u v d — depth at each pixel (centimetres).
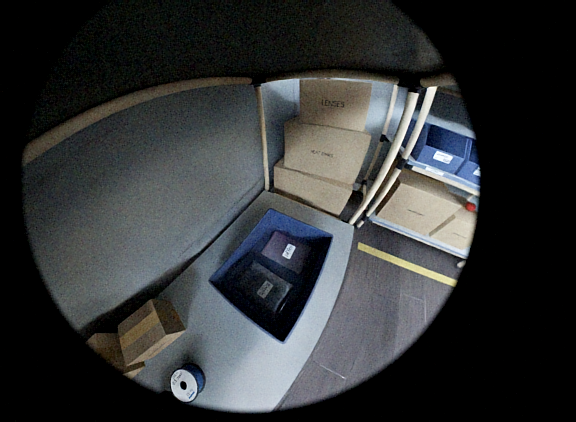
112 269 20.3
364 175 76.3
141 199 27.0
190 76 21.4
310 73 27.7
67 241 10.5
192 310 29.3
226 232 58.1
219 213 56.5
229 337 22.1
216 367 14.0
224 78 29.6
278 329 22.8
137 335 13.5
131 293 25.2
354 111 34.0
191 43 8.7
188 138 34.0
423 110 15.6
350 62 15.7
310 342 17.7
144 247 29.6
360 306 28.9
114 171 19.6
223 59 16.4
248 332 23.3
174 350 16.6
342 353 16.5
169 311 25.6
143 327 16.0
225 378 11.3
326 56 15.3
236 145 51.8
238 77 33.3
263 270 39.6
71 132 8.3
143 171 25.9
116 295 20.3
